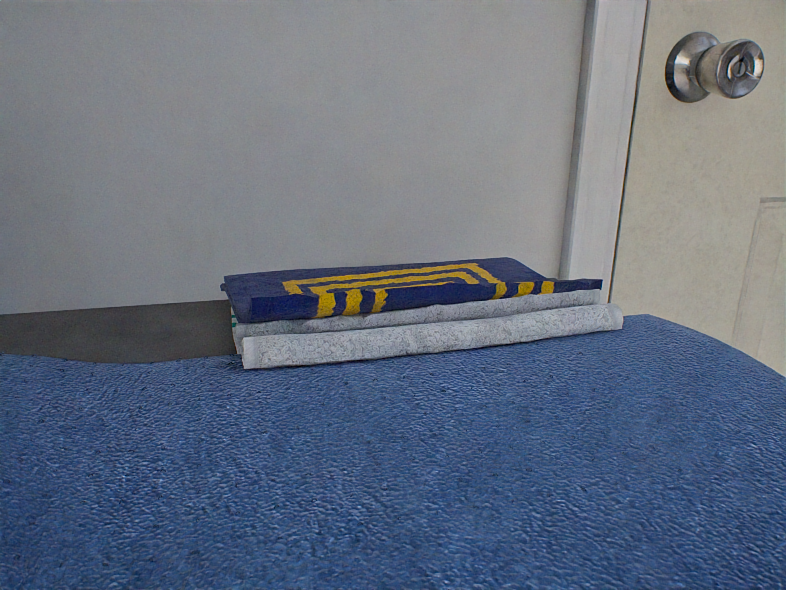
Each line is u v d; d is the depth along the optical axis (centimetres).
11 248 57.8
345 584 21.8
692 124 69.5
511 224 68.3
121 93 55.9
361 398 33.9
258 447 29.5
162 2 54.4
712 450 29.7
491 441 30.3
